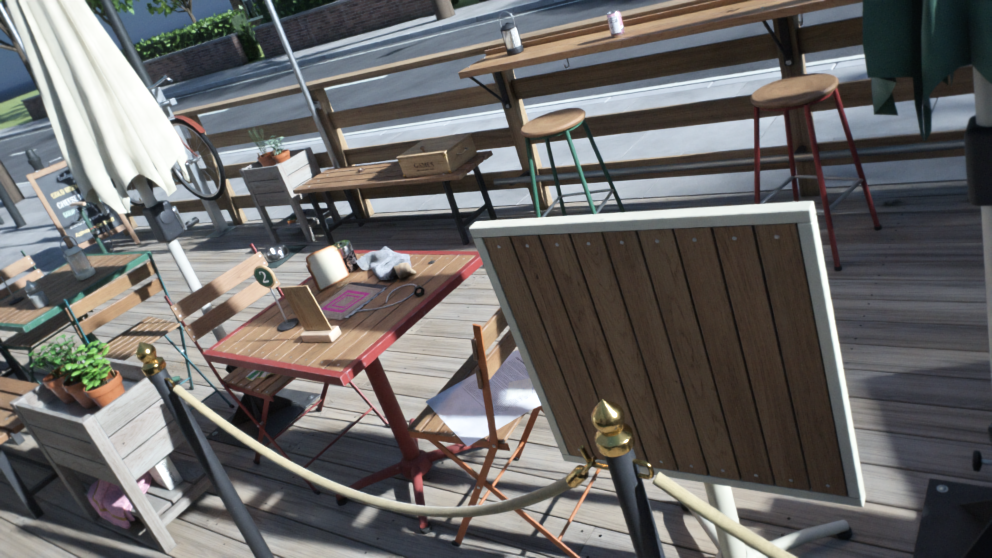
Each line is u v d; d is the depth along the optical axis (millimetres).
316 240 5695
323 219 5373
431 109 4928
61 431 2829
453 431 2181
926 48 1236
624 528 2287
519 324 1766
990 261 1515
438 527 2543
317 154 5764
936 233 3170
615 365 1697
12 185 12306
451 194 4572
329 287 2695
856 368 2592
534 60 3906
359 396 3466
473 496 2257
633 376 1678
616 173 4119
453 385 2401
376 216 5754
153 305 5542
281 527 2803
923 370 2482
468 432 2154
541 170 4694
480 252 1693
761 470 1647
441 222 5183
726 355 1515
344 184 5040
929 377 2446
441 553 2432
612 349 1663
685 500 1196
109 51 2886
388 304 2408
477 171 4764
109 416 2705
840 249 3292
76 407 2982
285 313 2609
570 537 2322
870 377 2531
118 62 2907
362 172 5172
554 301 1667
